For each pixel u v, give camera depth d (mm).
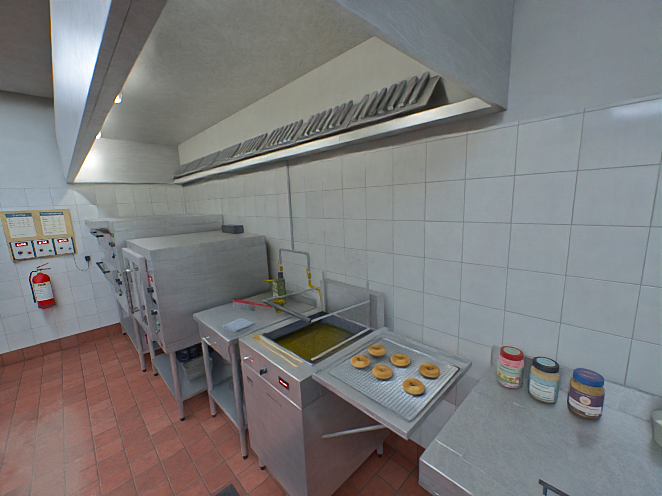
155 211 4065
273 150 2421
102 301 3745
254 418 1688
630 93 925
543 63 1069
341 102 1803
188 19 1356
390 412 1065
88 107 938
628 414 1019
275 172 2451
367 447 1688
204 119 2946
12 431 2238
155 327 2196
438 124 1356
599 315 1065
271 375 1439
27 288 3254
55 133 3261
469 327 1431
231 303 2329
